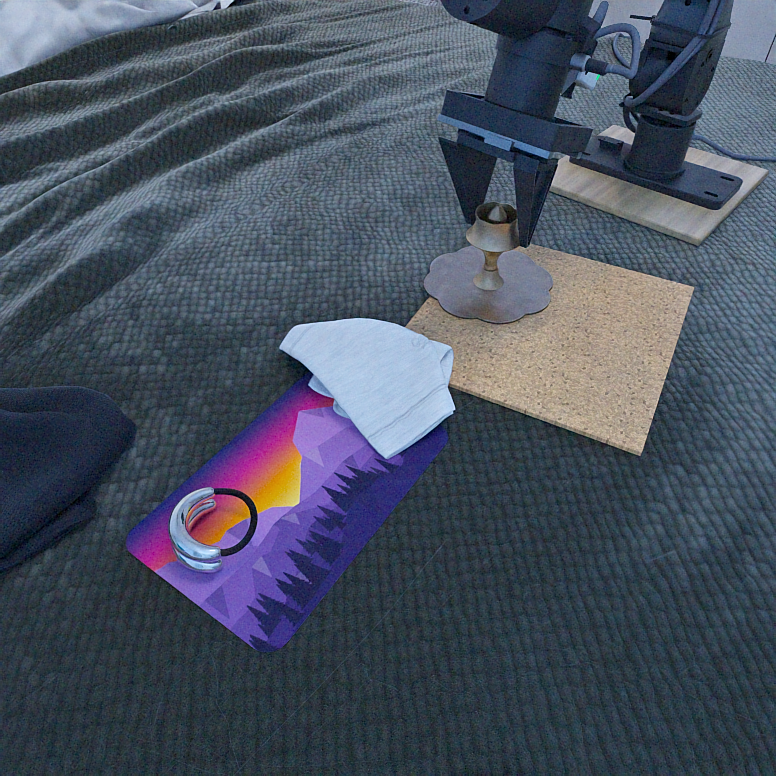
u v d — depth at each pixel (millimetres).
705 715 324
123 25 1067
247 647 350
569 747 314
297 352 500
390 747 314
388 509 414
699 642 351
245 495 404
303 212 694
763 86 963
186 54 1090
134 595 373
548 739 316
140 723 322
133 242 635
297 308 571
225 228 671
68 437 431
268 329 550
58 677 339
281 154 805
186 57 1016
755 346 531
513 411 479
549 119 461
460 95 469
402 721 323
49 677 339
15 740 317
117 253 616
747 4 1732
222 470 437
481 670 341
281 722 323
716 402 484
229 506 416
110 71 1031
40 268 621
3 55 982
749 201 709
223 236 659
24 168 765
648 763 309
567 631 356
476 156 513
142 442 458
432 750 313
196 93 938
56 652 349
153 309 571
